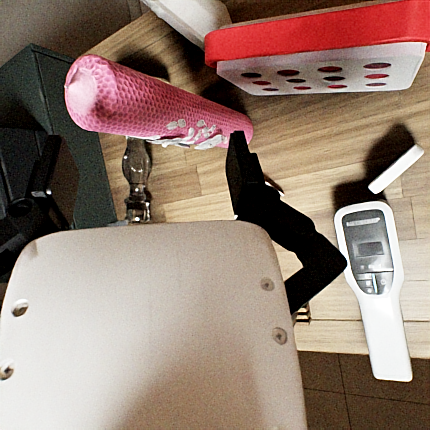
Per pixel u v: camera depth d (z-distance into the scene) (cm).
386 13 22.0
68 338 8.7
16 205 12.3
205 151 48.5
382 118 36.3
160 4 30.7
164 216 54.5
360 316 41.3
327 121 39.3
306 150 41.1
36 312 9.1
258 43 26.8
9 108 54.1
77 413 7.6
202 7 35.3
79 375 8.1
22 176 45.4
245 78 34.3
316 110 39.7
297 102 40.6
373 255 34.1
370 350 36.0
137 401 7.8
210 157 48.2
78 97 20.3
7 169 43.6
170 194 53.1
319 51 27.0
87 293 9.5
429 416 122.9
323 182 40.8
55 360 8.3
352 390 136.3
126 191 57.9
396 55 24.4
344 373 136.8
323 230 41.8
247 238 11.6
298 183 42.4
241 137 15.7
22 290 9.6
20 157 45.5
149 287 9.8
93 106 20.6
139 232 11.3
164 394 8.0
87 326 8.9
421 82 34.0
